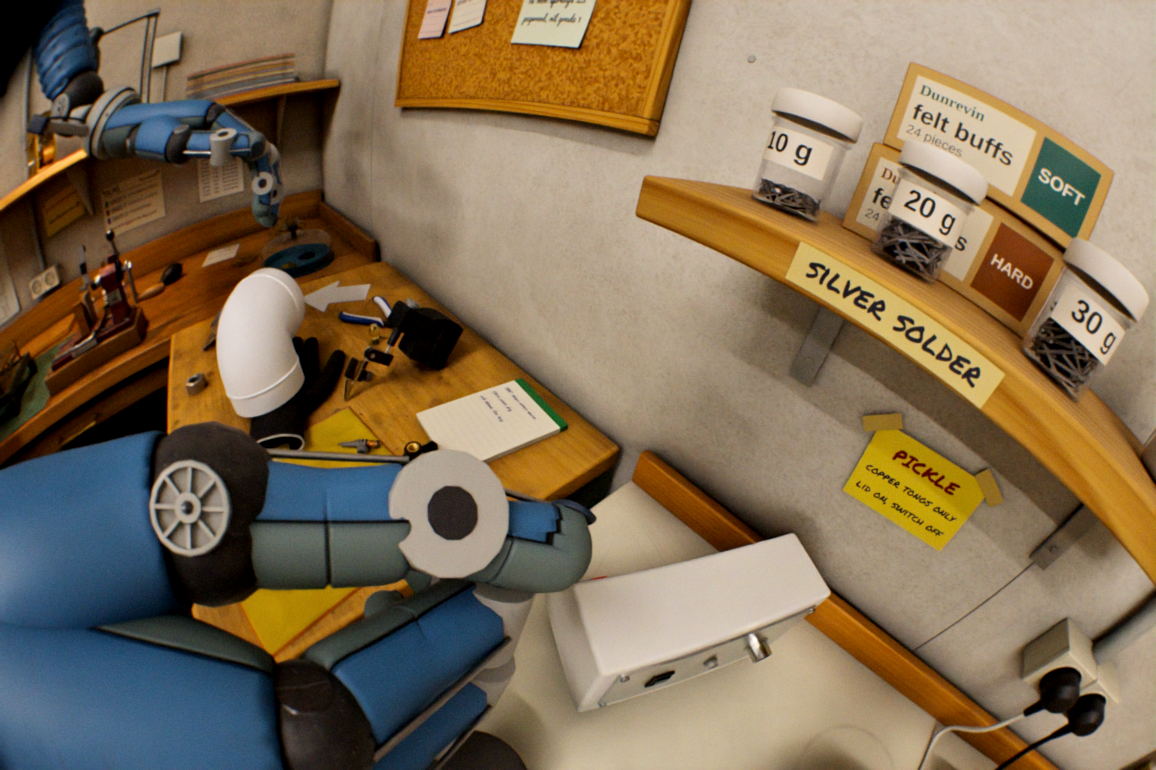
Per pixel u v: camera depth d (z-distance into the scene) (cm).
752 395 36.0
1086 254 7.3
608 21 25.8
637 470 46.9
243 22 41.3
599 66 28.9
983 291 15.1
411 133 54.2
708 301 35.0
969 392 9.8
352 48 57.3
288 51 58.9
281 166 82.5
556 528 10.8
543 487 42.4
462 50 37.6
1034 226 11.6
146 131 14.3
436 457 8.7
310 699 5.1
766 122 24.5
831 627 36.8
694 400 40.7
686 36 24.0
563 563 10.6
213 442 5.4
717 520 41.7
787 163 13.5
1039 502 21.3
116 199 42.3
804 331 30.4
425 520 8.2
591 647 21.2
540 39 30.4
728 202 13.0
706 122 27.3
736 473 40.8
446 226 57.5
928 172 10.8
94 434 61.3
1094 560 18.2
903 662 32.0
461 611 10.1
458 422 45.4
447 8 35.0
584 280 43.6
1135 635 13.9
